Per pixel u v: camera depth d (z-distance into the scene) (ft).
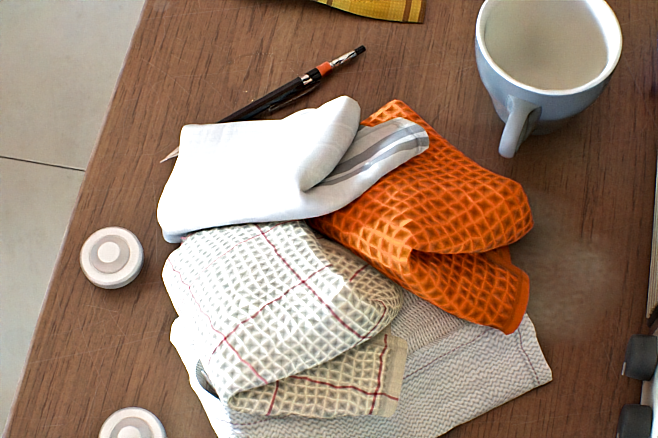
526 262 2.011
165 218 1.980
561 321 1.960
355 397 1.739
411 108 2.157
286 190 1.831
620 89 2.158
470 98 2.162
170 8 2.285
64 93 5.305
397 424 1.844
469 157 2.107
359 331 1.734
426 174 1.914
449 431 1.885
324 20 2.254
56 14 5.513
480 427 1.885
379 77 2.190
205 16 2.272
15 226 5.011
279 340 1.721
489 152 2.109
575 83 2.100
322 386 1.747
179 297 1.870
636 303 1.967
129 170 2.126
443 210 1.848
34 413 1.927
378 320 1.752
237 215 1.887
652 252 1.930
